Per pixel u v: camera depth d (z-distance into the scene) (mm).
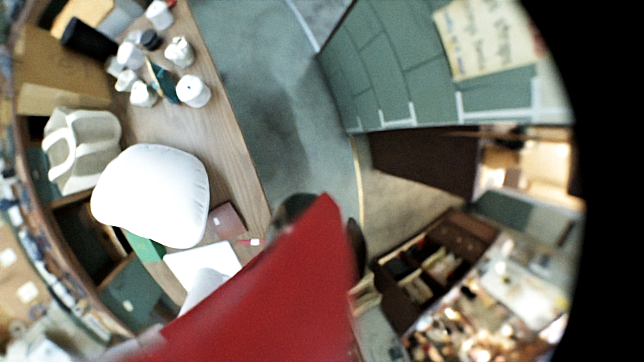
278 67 854
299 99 940
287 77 881
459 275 569
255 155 1113
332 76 771
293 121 1006
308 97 928
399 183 1086
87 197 1047
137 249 476
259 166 1140
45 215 469
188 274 547
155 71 245
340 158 1073
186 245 305
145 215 266
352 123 848
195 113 358
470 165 216
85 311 649
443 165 373
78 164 232
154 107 348
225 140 383
